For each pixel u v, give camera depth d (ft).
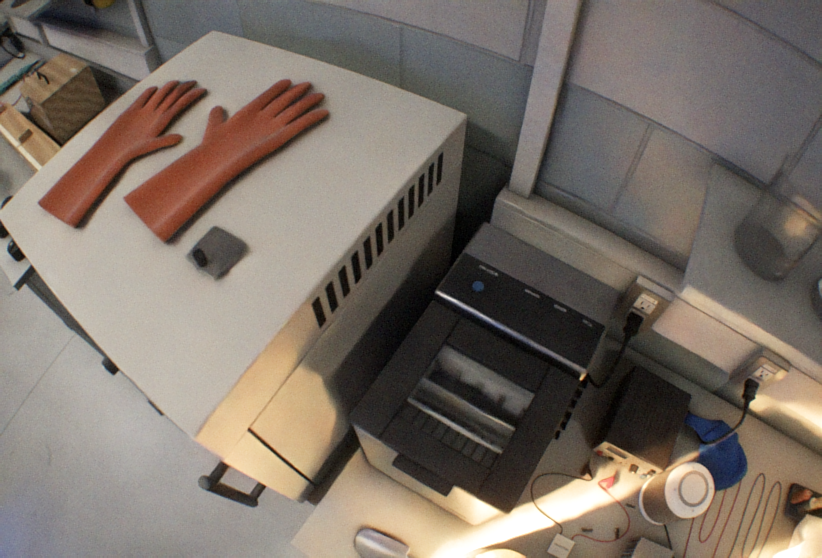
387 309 2.618
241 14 2.878
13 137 4.152
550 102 2.125
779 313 1.439
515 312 2.181
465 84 2.416
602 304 2.211
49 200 1.925
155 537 4.844
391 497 2.687
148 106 2.303
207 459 5.483
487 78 2.309
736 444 2.721
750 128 1.644
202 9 3.036
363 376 2.818
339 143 2.152
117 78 4.589
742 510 2.517
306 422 2.324
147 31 3.603
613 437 2.607
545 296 2.228
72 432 5.477
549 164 2.507
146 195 1.938
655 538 2.485
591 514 2.606
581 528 2.560
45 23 4.511
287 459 2.330
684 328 2.538
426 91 2.602
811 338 1.379
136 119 2.264
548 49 1.914
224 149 2.117
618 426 2.643
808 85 1.326
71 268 1.772
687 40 1.560
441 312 2.238
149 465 5.363
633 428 2.632
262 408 1.806
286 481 2.495
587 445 2.854
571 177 2.484
